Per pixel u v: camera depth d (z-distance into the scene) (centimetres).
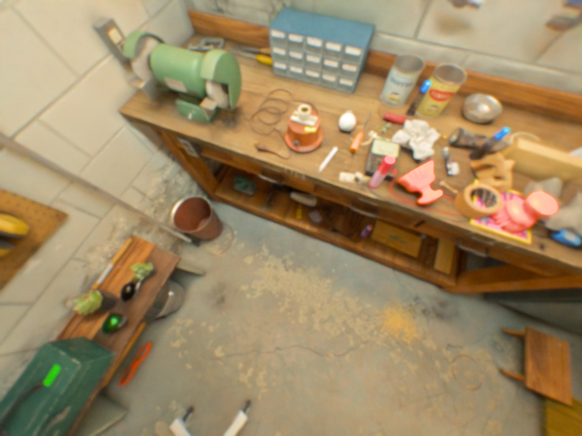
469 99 81.4
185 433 105.8
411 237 134.6
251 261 149.7
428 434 112.4
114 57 80.5
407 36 77.9
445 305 136.1
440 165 73.2
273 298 140.1
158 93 78.5
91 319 99.0
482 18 66.9
